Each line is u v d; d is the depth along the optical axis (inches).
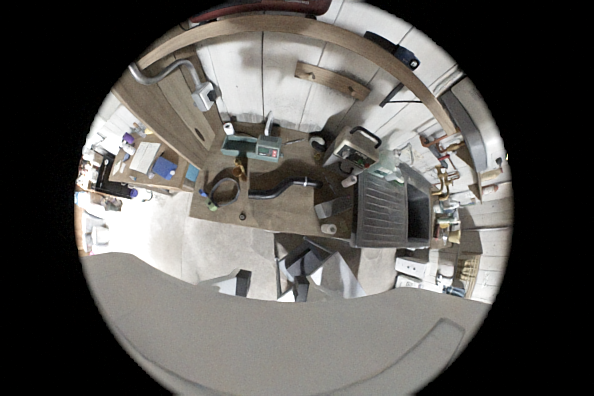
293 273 40.09
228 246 48.45
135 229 36.81
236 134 19.69
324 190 21.57
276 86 12.62
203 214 17.29
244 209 18.67
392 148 20.52
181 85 6.32
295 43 5.90
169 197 44.55
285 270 43.51
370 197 22.89
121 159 11.74
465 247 23.96
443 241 30.00
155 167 13.98
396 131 15.73
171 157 16.04
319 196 21.25
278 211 19.64
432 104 3.48
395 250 65.32
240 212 18.50
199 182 17.62
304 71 9.50
